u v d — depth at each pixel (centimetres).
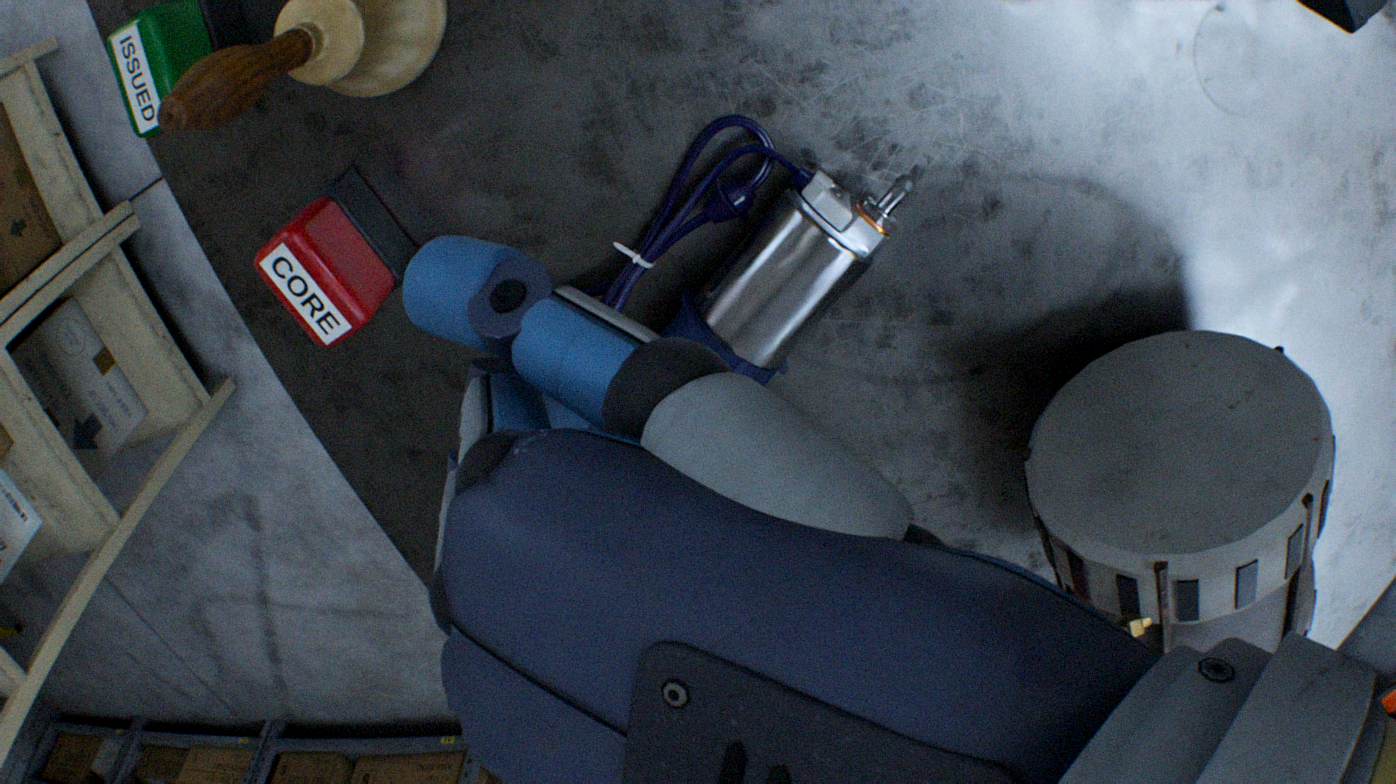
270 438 173.7
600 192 37.8
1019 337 40.9
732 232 38.6
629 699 8.2
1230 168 34.0
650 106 35.2
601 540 8.6
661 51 33.6
